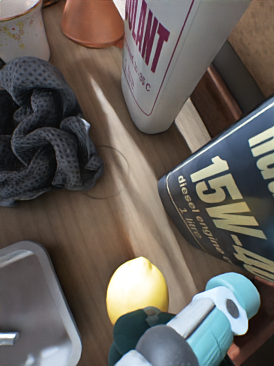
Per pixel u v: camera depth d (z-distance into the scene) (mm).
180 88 116
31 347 122
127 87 163
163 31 80
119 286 108
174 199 133
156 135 194
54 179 139
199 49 84
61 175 141
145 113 151
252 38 118
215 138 76
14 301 128
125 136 185
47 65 122
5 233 140
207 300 52
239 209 67
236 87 162
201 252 174
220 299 52
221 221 85
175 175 120
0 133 142
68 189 148
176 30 75
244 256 82
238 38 128
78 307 139
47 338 127
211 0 60
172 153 193
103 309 143
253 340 115
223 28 74
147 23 86
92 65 198
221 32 76
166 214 175
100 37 196
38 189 132
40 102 125
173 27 75
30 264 136
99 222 159
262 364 126
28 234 144
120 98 195
